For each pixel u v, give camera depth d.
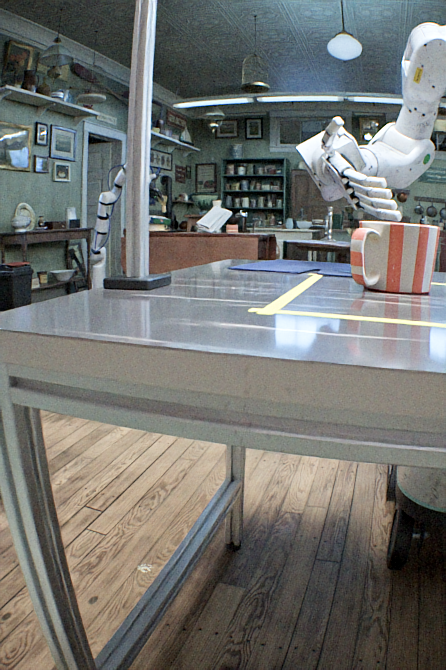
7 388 0.342
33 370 0.328
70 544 1.093
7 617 0.797
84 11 3.741
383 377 0.242
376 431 0.267
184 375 0.278
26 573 0.397
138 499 1.336
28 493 0.365
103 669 0.513
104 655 0.533
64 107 4.536
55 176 4.855
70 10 3.667
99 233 3.092
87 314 0.374
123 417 0.311
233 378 0.268
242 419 0.292
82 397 0.327
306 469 1.533
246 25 4.343
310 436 0.273
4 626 0.768
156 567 1.034
